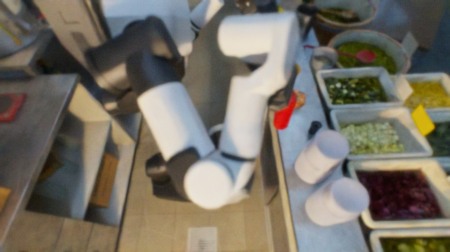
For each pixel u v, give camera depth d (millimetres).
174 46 431
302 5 1206
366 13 1418
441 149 808
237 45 358
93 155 1282
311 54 1180
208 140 398
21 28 1033
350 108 832
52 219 892
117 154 1687
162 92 365
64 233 951
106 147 1725
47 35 1130
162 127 366
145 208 1579
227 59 2335
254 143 351
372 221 621
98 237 1183
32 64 1036
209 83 2172
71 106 1271
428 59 2178
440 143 813
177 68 614
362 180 729
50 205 1143
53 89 1013
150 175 1379
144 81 365
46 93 1002
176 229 1495
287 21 309
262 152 1445
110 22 439
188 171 350
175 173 356
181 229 1494
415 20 1824
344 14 1469
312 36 1256
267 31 322
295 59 1028
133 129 1799
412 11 1888
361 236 638
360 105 827
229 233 1465
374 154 724
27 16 1062
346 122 872
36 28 1077
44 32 1133
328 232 648
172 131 362
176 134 361
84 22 459
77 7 432
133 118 1856
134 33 368
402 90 820
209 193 334
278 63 314
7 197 753
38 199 1163
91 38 492
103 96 757
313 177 678
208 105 2031
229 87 2130
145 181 1684
